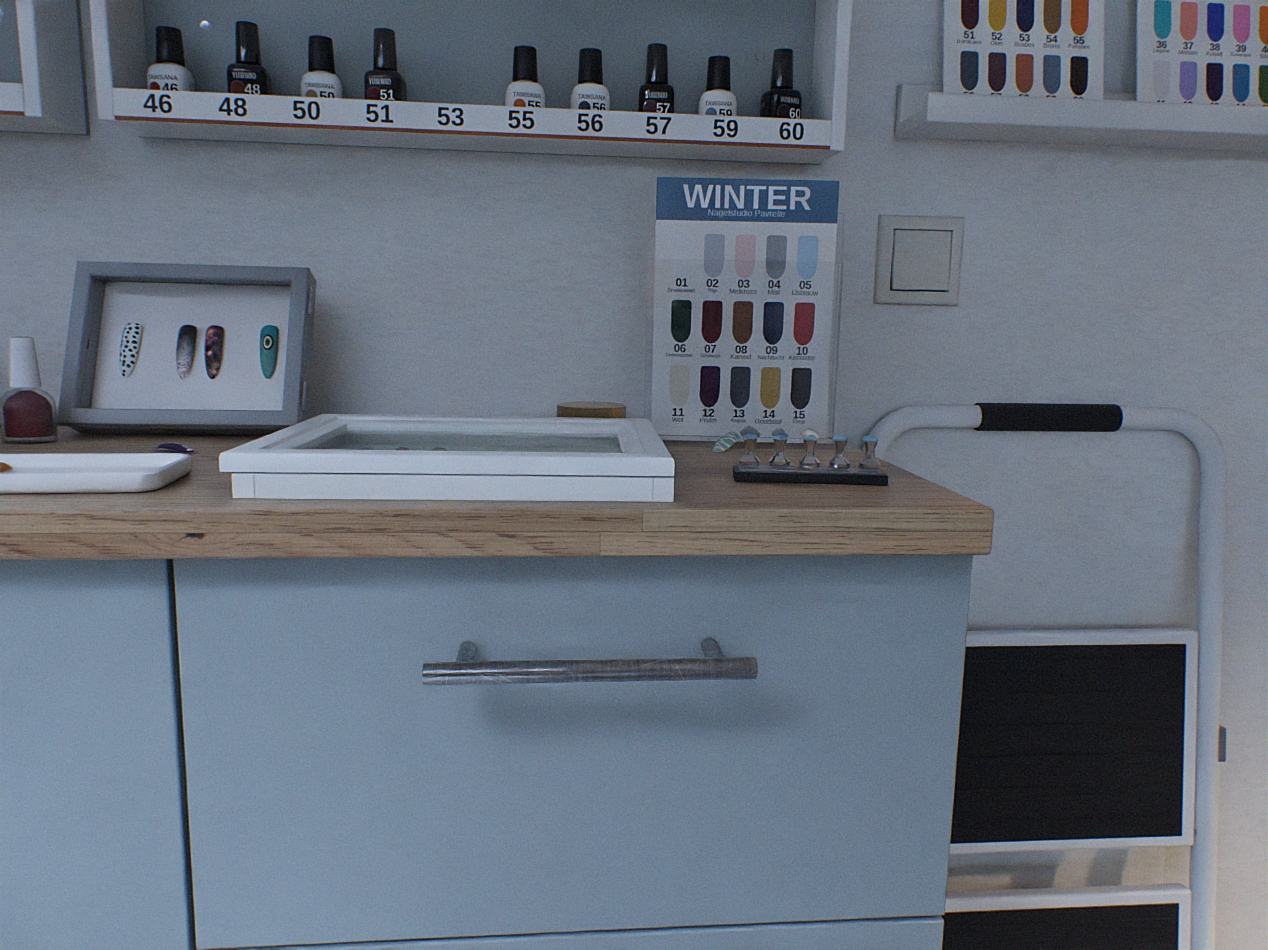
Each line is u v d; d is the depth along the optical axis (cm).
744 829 57.5
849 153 86.2
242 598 52.1
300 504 50.6
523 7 80.8
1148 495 94.8
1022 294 90.0
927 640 56.7
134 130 76.6
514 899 56.8
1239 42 85.8
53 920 54.1
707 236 76.8
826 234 76.7
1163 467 94.4
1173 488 94.9
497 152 83.0
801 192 76.2
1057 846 92.1
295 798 54.4
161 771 53.3
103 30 71.5
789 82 79.8
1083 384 92.2
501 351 86.0
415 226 83.5
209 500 51.2
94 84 79.1
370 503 51.3
